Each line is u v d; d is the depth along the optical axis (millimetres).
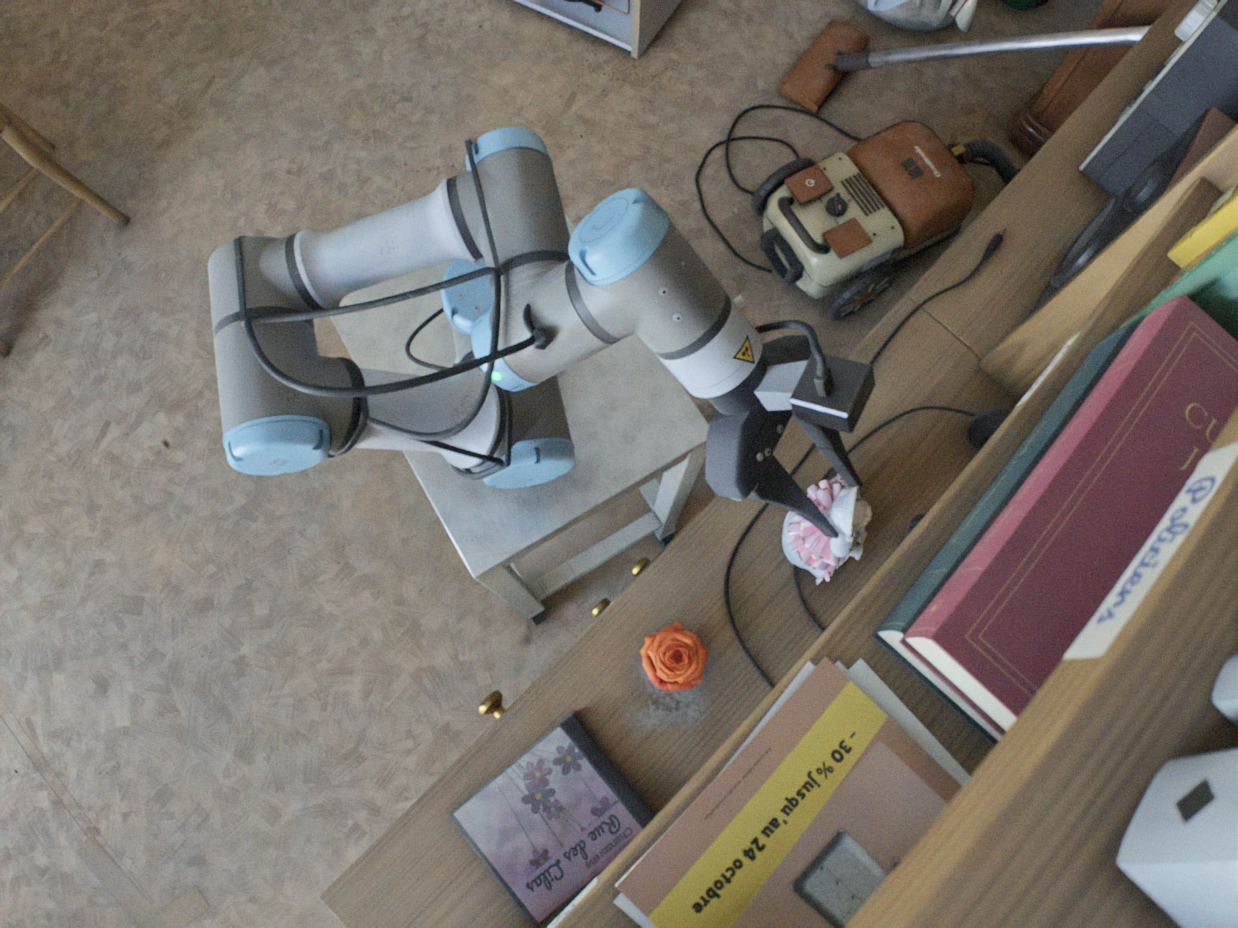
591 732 716
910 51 1640
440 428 660
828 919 356
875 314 1686
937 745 378
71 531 1575
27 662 1507
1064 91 1600
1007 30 1890
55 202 1778
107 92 1858
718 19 1890
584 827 686
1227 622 139
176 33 1902
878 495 769
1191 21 652
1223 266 354
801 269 1572
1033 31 1891
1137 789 132
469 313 731
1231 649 137
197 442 1622
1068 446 342
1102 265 584
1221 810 109
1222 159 444
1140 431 336
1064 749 134
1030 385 760
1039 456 373
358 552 1563
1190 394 341
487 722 1482
